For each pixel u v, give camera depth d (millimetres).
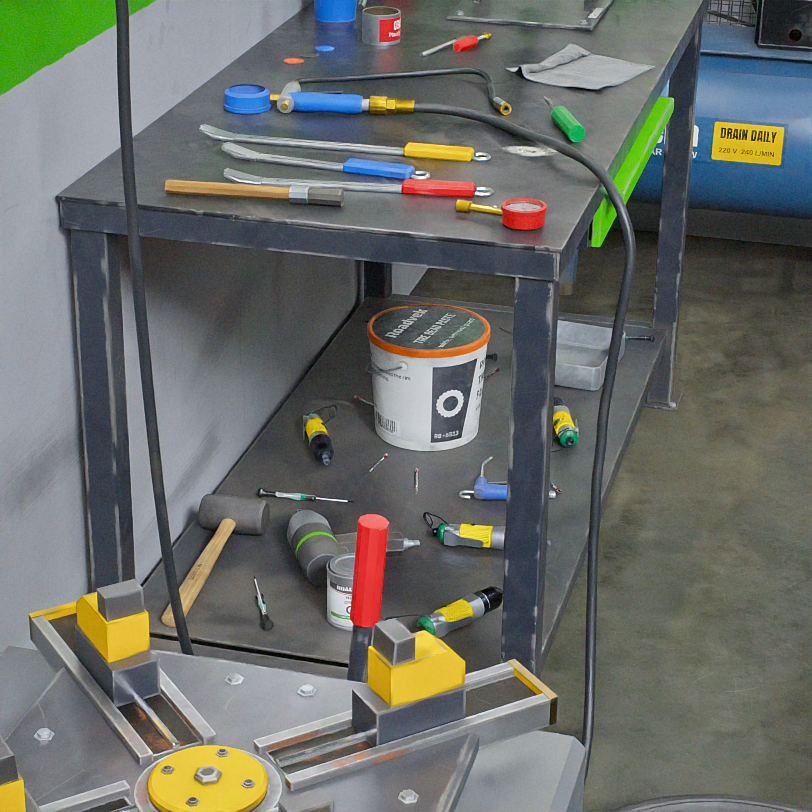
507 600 2725
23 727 1769
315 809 1499
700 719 3077
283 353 3743
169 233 2623
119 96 2353
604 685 3159
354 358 3891
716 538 3603
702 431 4007
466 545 3191
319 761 1725
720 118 4425
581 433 3598
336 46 3347
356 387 3767
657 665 3215
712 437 3982
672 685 3162
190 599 3011
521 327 2555
